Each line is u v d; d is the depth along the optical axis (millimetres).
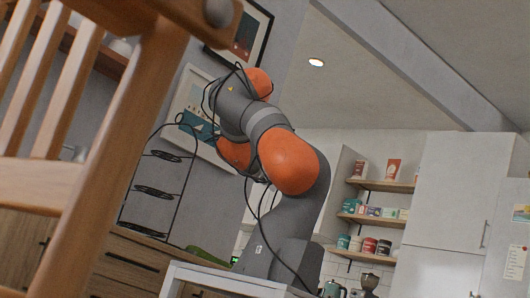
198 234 3087
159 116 2933
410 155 5613
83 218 435
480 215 4380
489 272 4117
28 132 2546
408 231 4659
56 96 535
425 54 4238
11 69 619
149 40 472
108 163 446
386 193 5623
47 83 2592
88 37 538
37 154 521
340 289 5189
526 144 4532
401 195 5527
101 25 467
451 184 4588
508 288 4012
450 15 3857
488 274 4116
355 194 5771
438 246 4482
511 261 4058
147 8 453
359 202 5570
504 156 4426
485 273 4130
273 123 2344
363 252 5352
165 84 472
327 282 5214
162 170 2949
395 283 4577
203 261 2532
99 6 438
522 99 4598
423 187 4712
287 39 3437
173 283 2196
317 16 3739
